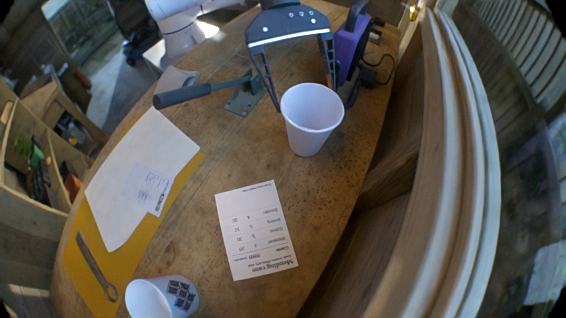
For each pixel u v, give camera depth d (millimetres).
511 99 482
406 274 90
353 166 342
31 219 170
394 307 80
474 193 83
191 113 396
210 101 408
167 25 525
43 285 163
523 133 358
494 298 257
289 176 336
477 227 73
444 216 91
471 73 135
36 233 184
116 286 241
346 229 447
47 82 570
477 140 98
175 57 654
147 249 280
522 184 352
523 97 370
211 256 282
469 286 60
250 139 366
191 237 294
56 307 157
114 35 2514
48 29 642
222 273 271
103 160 354
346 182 330
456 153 109
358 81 412
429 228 93
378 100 407
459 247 76
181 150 358
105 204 309
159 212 308
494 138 99
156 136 373
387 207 277
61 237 263
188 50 644
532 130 297
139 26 2127
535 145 284
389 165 233
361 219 377
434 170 117
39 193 319
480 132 101
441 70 151
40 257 184
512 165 445
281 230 299
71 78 1274
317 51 478
